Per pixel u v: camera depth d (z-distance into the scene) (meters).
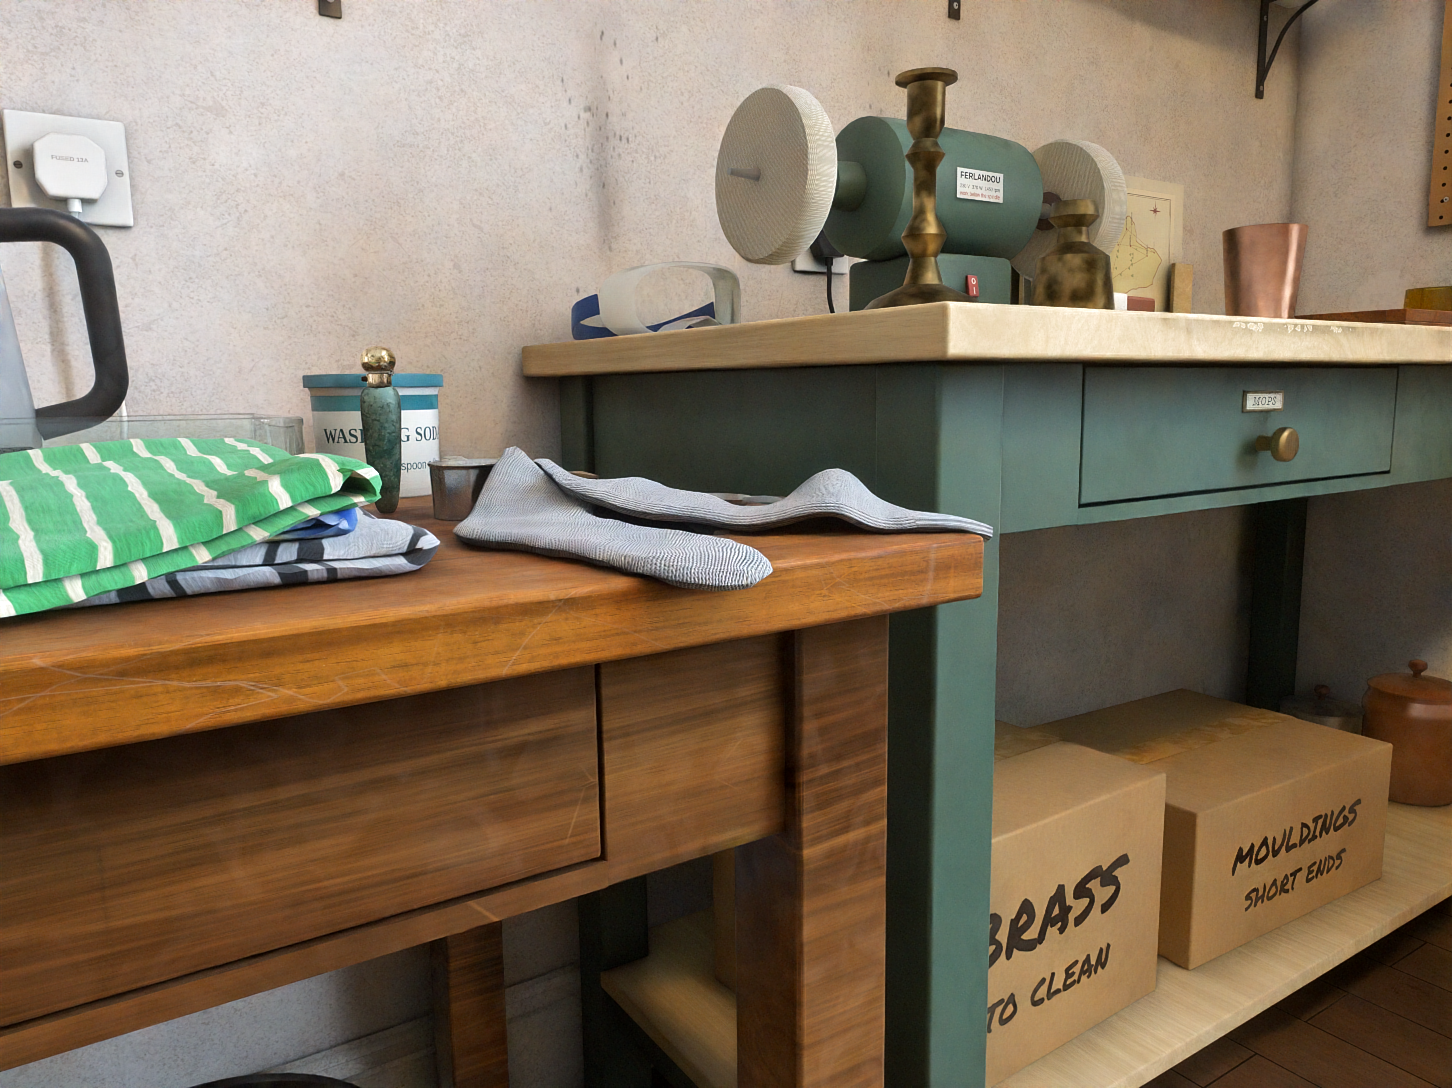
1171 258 1.389
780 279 1.284
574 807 0.448
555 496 0.552
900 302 0.691
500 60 1.060
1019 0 1.455
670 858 0.480
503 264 1.086
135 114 0.891
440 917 0.420
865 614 0.470
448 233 1.051
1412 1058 1.287
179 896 0.365
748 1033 0.565
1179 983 1.104
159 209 0.909
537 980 1.201
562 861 0.448
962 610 0.670
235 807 0.372
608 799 0.457
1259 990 1.090
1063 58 1.517
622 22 1.129
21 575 0.327
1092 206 0.741
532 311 1.110
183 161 0.915
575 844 0.451
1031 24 1.473
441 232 1.047
